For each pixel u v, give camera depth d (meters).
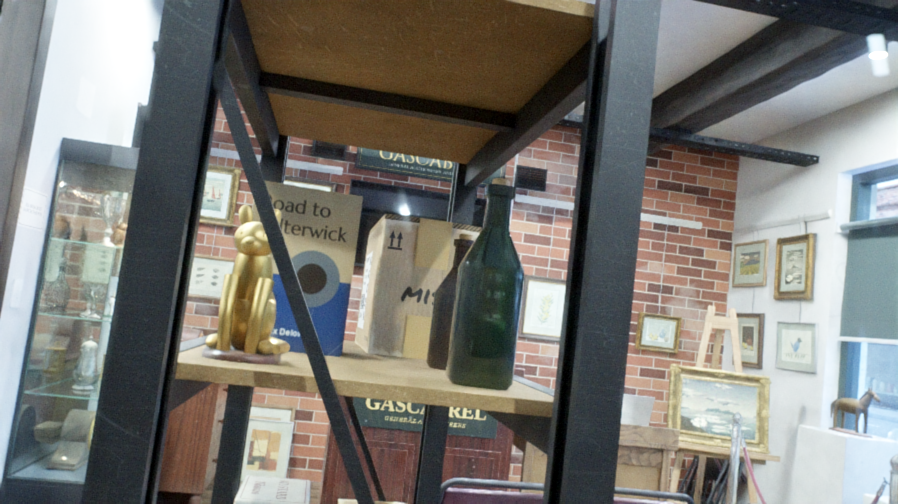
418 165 5.442
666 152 5.803
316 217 0.839
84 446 3.249
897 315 4.132
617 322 0.573
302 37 0.789
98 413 0.503
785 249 5.085
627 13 0.595
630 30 0.594
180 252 0.522
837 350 4.598
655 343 5.634
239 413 1.228
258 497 1.051
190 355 0.634
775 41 3.606
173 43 0.531
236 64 0.780
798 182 5.098
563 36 0.701
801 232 4.990
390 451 3.719
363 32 0.753
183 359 0.592
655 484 4.006
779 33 3.581
